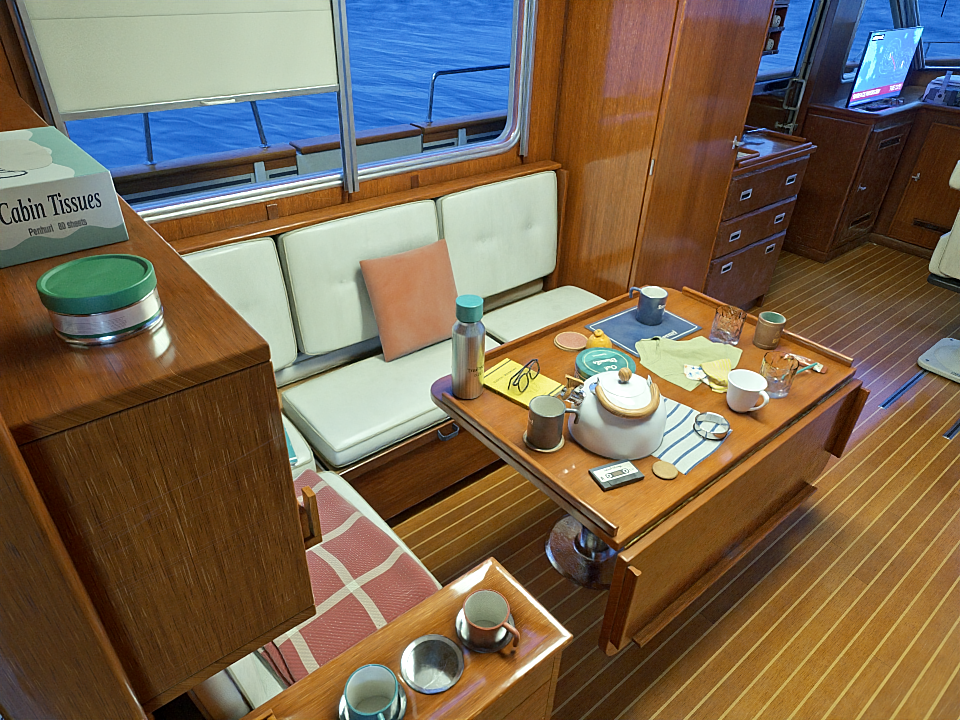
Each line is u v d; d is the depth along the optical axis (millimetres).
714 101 2397
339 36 1859
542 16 2339
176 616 544
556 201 2672
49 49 1465
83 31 1489
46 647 440
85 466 433
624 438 1367
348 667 1051
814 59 3769
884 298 3730
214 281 1850
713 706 1678
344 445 1856
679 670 1760
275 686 1234
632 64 2262
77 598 439
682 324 1909
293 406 1990
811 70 3801
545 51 2420
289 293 2068
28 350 465
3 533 386
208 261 1825
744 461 1446
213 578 551
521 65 2375
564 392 1408
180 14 1599
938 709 1686
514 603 1161
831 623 1897
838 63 3898
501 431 1472
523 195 2501
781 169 2978
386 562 1451
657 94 2224
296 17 1773
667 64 2167
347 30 1867
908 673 1769
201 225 1892
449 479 2227
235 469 514
